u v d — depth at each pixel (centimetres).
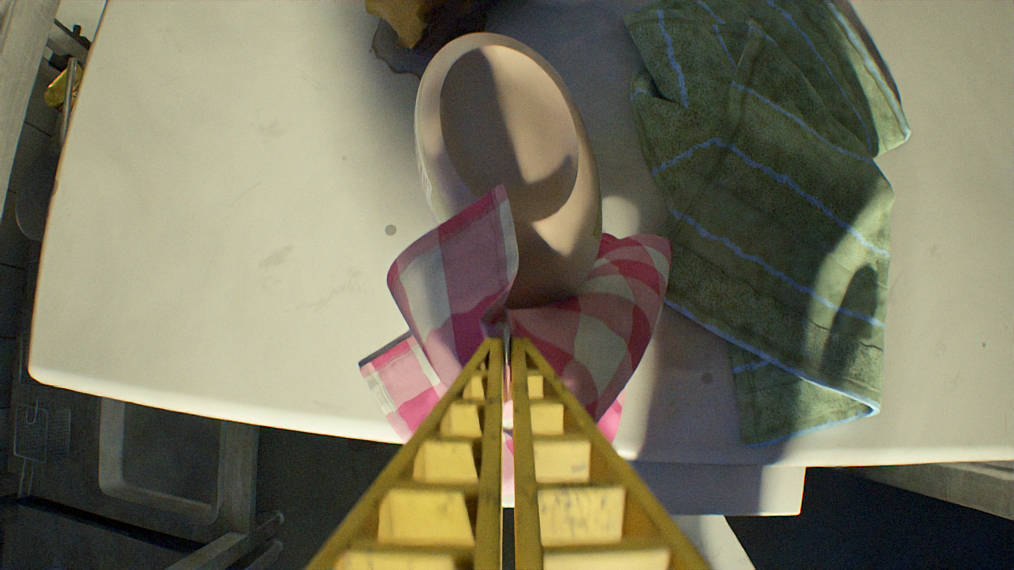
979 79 37.3
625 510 8.2
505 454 33.1
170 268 35.5
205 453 97.3
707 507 35.6
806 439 34.2
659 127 34.0
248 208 36.0
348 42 37.3
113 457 95.0
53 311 35.2
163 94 37.0
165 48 37.5
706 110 33.4
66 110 94.3
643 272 26.1
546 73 18.2
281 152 36.4
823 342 34.0
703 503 35.6
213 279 35.5
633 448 34.3
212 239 35.8
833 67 35.7
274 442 117.3
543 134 18.1
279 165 36.3
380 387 34.6
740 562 49.2
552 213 17.7
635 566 6.7
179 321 35.1
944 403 34.3
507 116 18.2
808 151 31.6
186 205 36.0
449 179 18.1
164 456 97.1
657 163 35.1
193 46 37.5
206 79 37.1
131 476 96.6
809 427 33.9
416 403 34.4
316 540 114.9
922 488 59.5
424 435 9.8
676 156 33.9
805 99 33.1
